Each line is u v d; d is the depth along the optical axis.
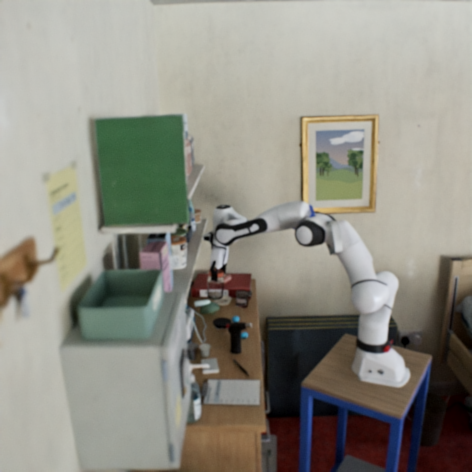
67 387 1.130
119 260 1.615
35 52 0.994
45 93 1.047
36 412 0.964
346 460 2.197
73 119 1.225
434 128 2.546
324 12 2.385
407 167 2.611
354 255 1.742
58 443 1.071
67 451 1.123
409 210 2.683
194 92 2.513
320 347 2.738
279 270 2.801
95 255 1.392
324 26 2.405
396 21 2.390
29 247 0.924
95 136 1.411
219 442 1.599
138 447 1.179
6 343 0.852
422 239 2.732
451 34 2.401
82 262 1.273
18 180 0.915
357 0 2.364
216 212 2.107
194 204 2.692
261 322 2.902
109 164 1.362
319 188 2.646
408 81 2.476
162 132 1.341
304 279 2.815
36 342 0.979
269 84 2.495
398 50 2.432
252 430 1.568
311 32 2.415
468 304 2.618
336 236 1.757
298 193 2.664
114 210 1.401
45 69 1.047
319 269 2.795
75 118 1.240
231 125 2.561
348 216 2.699
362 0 2.363
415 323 2.890
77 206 1.243
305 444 1.866
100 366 1.111
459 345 2.614
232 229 1.985
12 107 0.892
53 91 1.093
